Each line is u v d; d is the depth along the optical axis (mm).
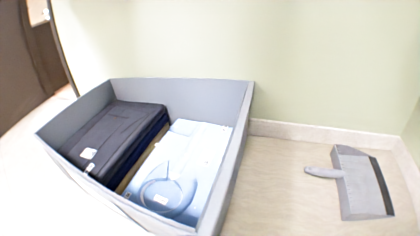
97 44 584
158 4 420
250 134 586
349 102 397
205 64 497
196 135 507
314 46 357
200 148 466
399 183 279
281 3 326
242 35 410
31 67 983
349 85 371
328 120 458
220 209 170
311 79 410
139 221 256
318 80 403
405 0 150
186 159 438
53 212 326
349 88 375
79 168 343
